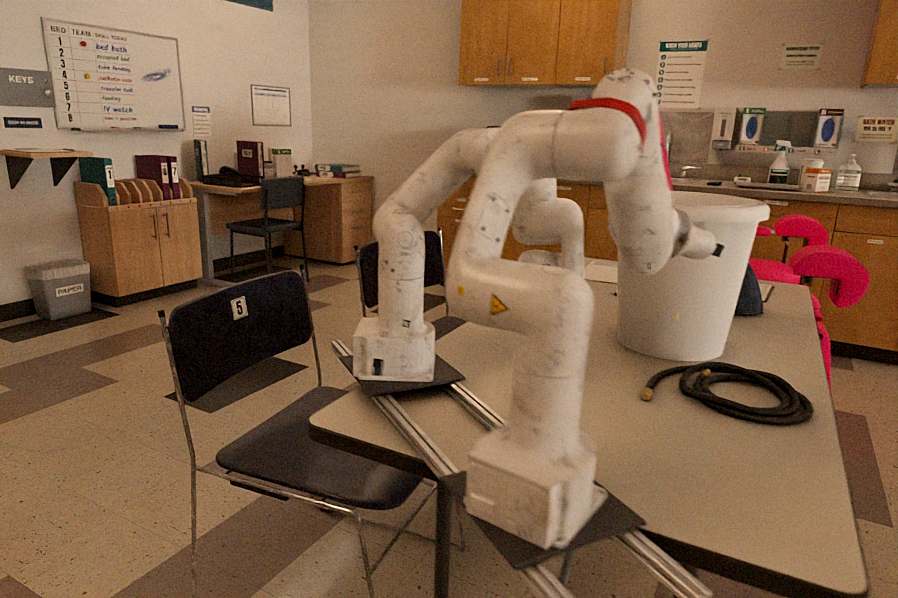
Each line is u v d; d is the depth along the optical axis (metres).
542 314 0.625
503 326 0.665
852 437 2.507
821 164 3.561
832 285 2.084
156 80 4.137
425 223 5.193
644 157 0.769
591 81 3.944
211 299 1.432
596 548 1.792
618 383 1.127
